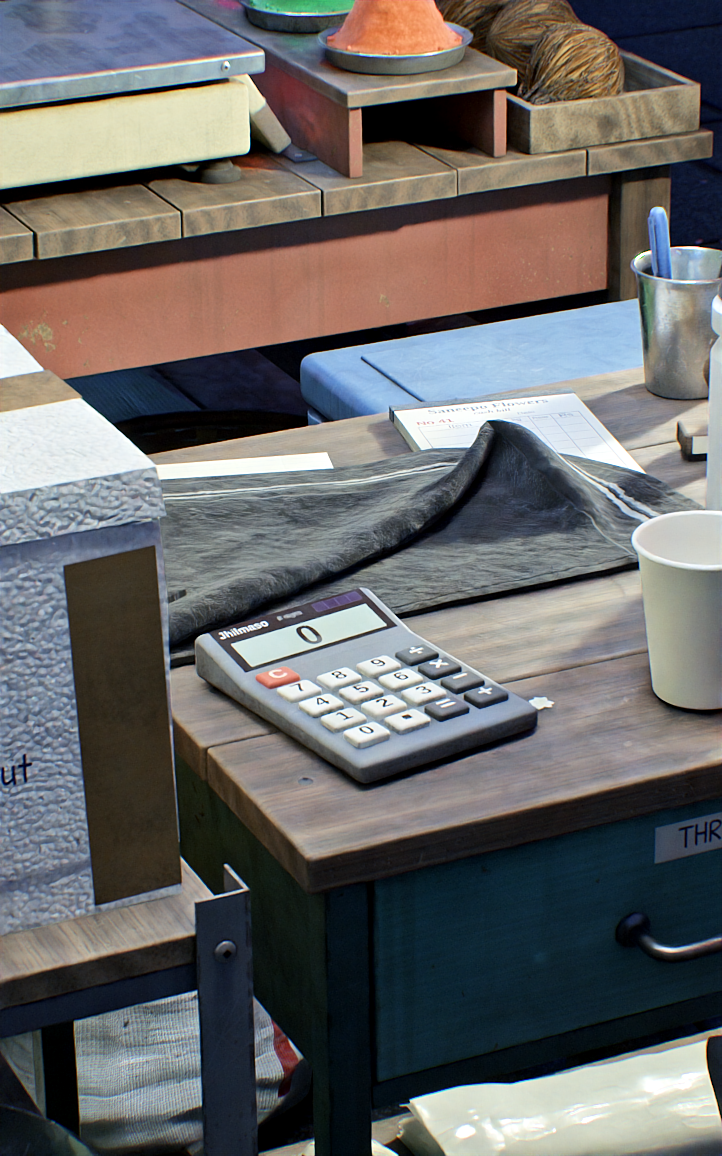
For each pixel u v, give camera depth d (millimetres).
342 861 1595
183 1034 2648
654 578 1699
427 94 2881
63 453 1537
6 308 2823
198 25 2917
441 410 2140
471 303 3027
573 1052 1732
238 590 1837
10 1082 2037
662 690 1732
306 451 2100
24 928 1581
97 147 2811
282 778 1665
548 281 3055
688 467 2062
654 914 1717
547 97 2984
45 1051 2191
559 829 1647
